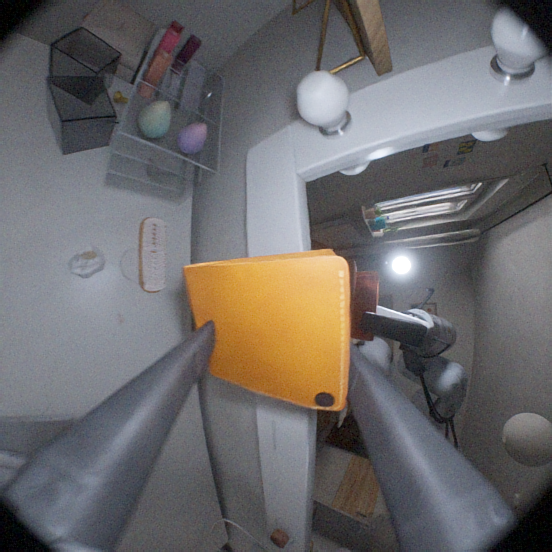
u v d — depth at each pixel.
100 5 0.131
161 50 0.133
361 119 0.133
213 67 0.412
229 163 0.324
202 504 0.264
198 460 0.290
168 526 0.194
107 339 0.218
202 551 0.216
